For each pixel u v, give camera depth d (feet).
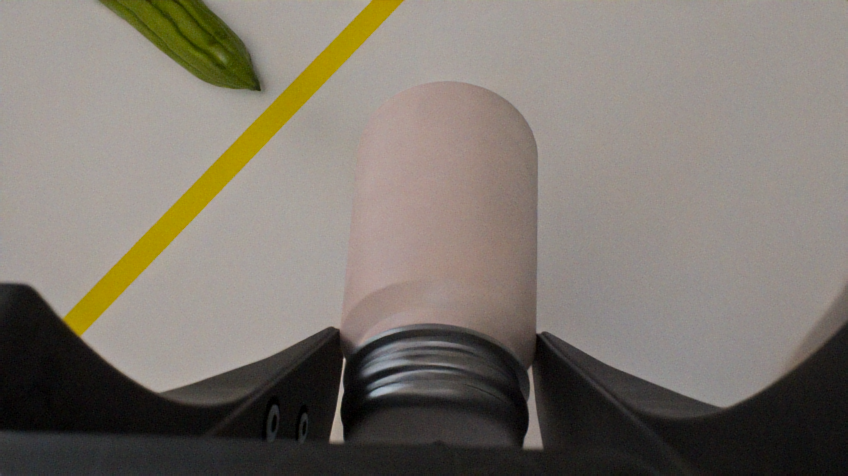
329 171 1.099
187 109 1.135
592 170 1.078
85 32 1.178
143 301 1.064
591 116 1.099
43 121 1.143
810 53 1.106
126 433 0.188
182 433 0.227
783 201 1.053
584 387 0.350
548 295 1.037
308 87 1.133
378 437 0.420
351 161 1.101
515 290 0.469
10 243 1.096
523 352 0.480
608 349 1.014
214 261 1.073
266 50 1.153
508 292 0.461
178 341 1.047
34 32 1.182
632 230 1.053
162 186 1.106
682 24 1.128
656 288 1.031
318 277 1.060
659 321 1.020
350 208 1.083
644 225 1.054
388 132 0.594
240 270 1.068
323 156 1.105
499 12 1.149
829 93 1.089
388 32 1.150
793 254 1.033
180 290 1.065
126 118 1.137
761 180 1.062
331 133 1.114
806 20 1.120
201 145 1.119
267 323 1.047
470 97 0.605
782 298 1.019
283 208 1.088
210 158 1.114
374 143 0.603
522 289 0.479
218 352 1.040
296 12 1.167
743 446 0.188
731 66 1.107
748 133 1.080
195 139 1.122
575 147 1.088
